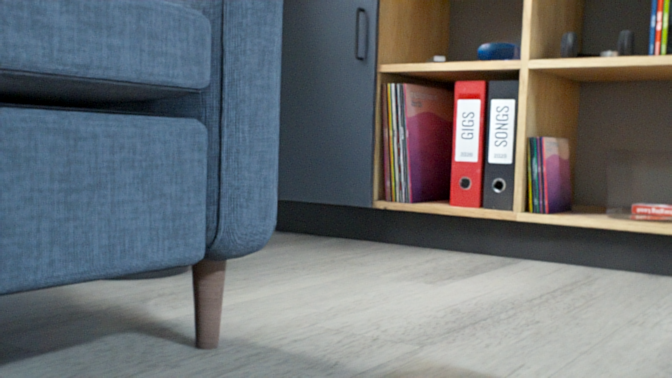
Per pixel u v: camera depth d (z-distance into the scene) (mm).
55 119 753
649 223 1730
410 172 2054
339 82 2131
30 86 730
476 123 1964
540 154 1863
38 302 1271
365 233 2185
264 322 1183
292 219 2325
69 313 1201
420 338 1118
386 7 2095
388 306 1328
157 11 812
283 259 1804
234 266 1684
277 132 1020
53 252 757
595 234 1833
